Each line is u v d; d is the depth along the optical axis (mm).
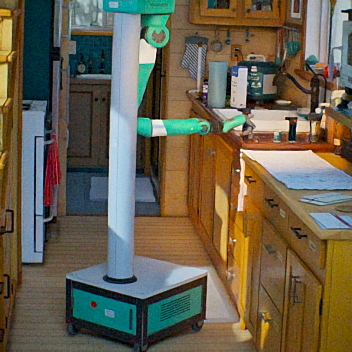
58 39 5988
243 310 4562
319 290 3232
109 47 8824
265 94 6351
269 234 4015
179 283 4463
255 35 6934
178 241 6361
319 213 3380
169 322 4438
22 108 5514
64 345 4394
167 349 4417
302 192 3754
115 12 4257
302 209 3457
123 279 4403
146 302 4266
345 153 4511
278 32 6690
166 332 4420
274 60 6980
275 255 3890
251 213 4418
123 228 4372
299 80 6234
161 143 7340
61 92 6737
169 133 4542
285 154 4571
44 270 5560
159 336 4377
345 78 3798
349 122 3617
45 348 4341
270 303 3961
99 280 4426
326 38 6060
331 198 3601
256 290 4260
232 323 4813
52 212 5798
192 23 6856
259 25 6624
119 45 4259
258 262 4231
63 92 6739
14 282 5136
